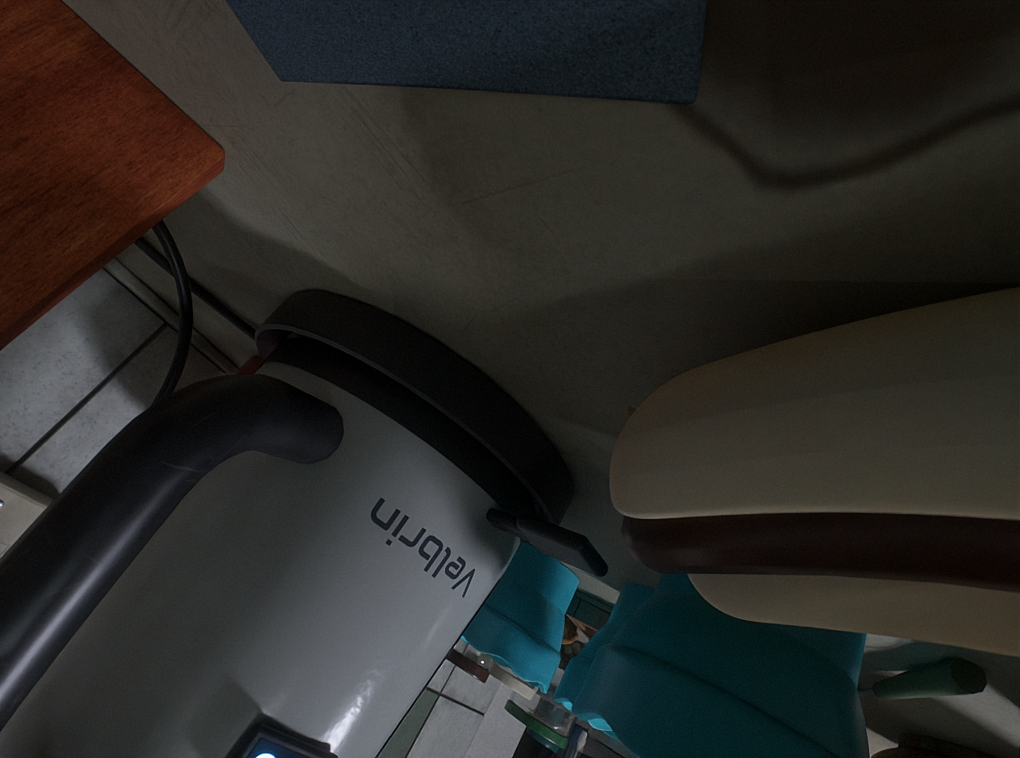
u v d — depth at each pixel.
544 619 0.353
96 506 0.108
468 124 0.103
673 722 0.145
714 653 0.155
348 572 0.169
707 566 0.098
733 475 0.077
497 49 0.084
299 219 0.172
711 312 0.109
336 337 0.186
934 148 0.065
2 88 0.132
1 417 0.327
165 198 0.150
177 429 0.119
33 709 0.155
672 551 0.100
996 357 0.056
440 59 0.091
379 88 0.108
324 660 0.163
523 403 0.194
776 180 0.079
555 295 0.133
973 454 0.055
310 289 0.216
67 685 0.155
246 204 0.184
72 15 0.143
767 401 0.075
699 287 0.105
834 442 0.066
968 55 0.056
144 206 0.147
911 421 0.060
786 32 0.064
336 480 0.175
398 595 0.176
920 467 0.059
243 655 0.155
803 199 0.080
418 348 0.185
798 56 0.065
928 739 0.252
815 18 0.061
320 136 0.131
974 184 0.066
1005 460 0.053
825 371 0.071
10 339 0.133
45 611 0.102
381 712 0.180
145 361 0.387
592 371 0.152
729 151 0.080
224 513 0.171
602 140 0.090
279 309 0.219
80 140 0.140
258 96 0.131
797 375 0.074
